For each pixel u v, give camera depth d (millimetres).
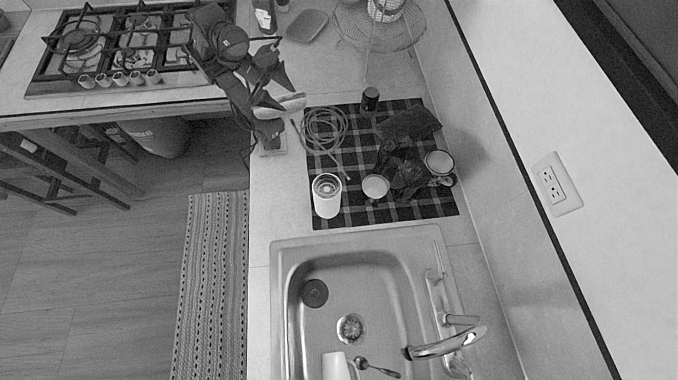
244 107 823
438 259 697
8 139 1131
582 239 502
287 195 867
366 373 774
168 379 1400
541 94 560
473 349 688
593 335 485
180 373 1403
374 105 930
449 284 752
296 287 841
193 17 617
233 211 1767
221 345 1454
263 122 804
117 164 1923
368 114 967
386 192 787
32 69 1096
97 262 1644
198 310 1525
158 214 1769
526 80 595
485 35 714
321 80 1070
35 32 1188
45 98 1034
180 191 1793
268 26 1101
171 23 1202
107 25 1197
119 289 1580
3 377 1405
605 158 448
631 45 415
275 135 828
